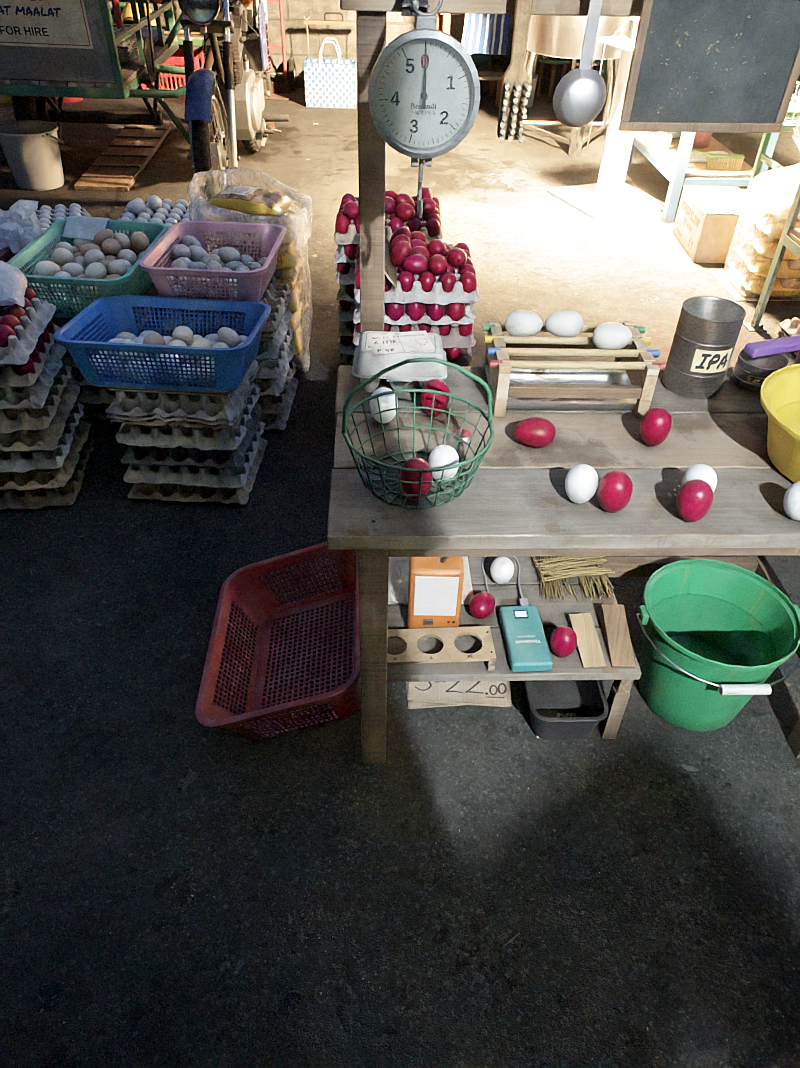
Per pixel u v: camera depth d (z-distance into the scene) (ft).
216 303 6.150
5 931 3.747
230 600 5.088
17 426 5.694
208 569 5.706
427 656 4.165
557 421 3.989
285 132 15.363
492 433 3.354
